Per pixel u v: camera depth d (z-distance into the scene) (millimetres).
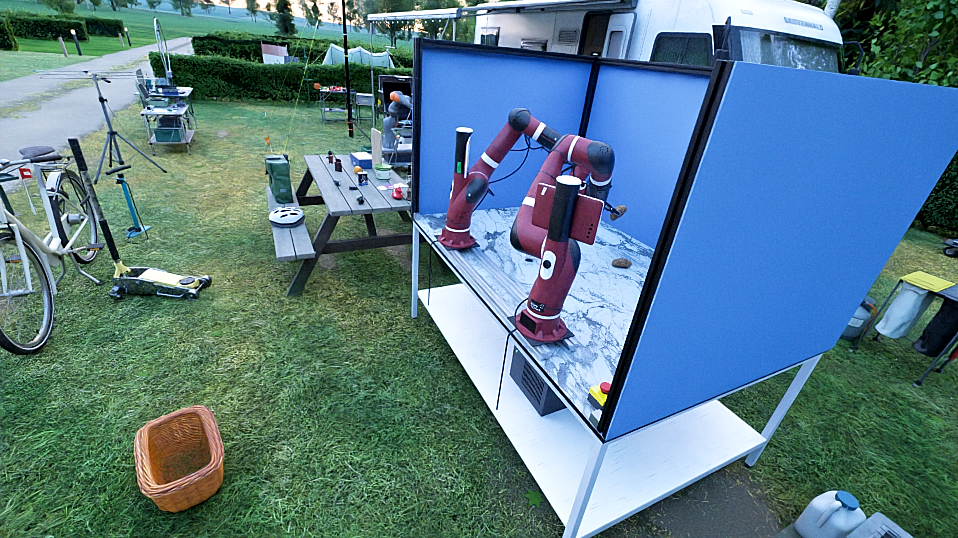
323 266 3661
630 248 2570
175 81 9937
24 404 2120
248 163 6185
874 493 2117
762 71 803
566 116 2896
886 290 4269
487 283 1945
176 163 5860
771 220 1077
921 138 1239
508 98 2642
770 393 2700
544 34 6964
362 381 2439
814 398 2705
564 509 1657
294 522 1738
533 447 1905
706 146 838
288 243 3033
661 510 1931
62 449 1921
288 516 1757
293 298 3185
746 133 869
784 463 2230
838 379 2890
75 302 2870
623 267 2321
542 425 2023
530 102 2723
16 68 12754
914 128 1190
